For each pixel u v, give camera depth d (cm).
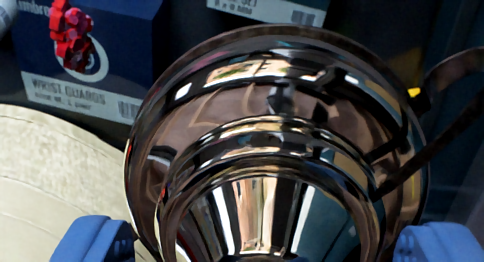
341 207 11.6
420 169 12.9
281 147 11.3
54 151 30.9
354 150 12.3
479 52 13.1
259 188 11.3
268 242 10.9
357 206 11.8
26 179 31.0
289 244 10.9
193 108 12.5
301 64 11.7
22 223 30.4
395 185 11.8
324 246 11.2
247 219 11.2
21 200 30.7
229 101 12.2
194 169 12.0
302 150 11.3
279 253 10.8
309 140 11.4
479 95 11.8
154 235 15.1
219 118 12.4
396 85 12.6
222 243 11.3
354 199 11.7
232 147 11.6
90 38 25.3
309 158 11.3
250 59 11.9
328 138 11.8
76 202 31.4
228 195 11.5
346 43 12.9
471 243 8.5
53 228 30.6
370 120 12.0
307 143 11.4
